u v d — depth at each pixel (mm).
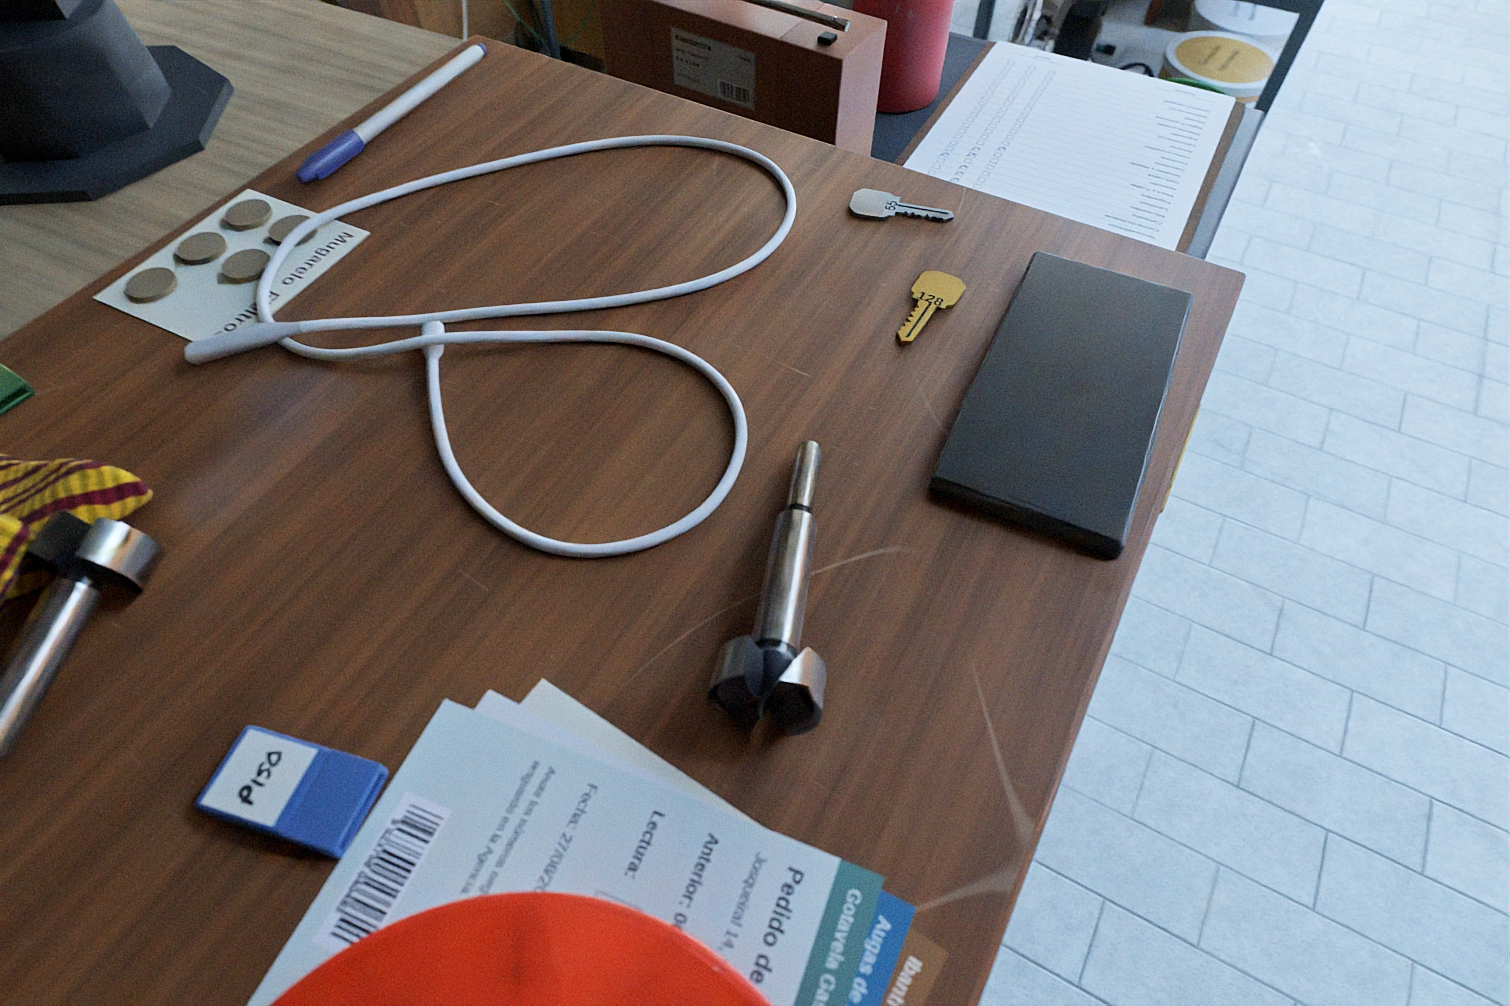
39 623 276
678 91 639
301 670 290
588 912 212
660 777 267
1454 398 1394
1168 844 988
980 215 436
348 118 488
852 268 412
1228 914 945
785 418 356
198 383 367
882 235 426
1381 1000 897
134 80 629
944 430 352
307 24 758
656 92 504
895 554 317
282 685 287
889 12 668
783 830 259
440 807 261
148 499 323
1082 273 395
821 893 247
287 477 338
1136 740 1060
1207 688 1101
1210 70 1621
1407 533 1240
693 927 242
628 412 358
